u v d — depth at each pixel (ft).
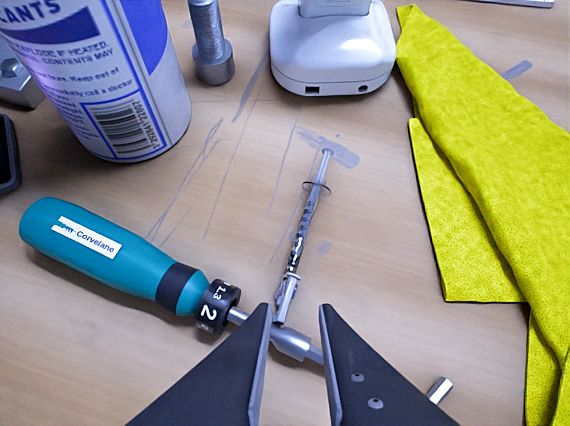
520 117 0.913
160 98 0.789
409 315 0.741
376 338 0.723
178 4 1.142
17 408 0.677
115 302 0.757
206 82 0.996
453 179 0.856
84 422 0.666
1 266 0.791
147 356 0.712
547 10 1.116
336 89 0.937
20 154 0.912
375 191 0.860
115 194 0.863
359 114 0.956
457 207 0.826
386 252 0.797
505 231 0.755
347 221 0.829
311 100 0.977
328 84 0.922
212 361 0.352
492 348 0.713
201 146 0.918
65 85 0.681
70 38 0.599
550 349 0.704
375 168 0.886
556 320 0.697
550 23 1.092
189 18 1.115
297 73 0.899
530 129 0.891
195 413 0.277
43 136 0.935
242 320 0.685
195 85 1.002
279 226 0.825
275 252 0.799
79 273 0.783
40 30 0.582
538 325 0.706
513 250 0.741
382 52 0.875
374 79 0.922
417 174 0.869
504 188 0.804
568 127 0.933
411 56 1.020
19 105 0.978
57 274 0.783
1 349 0.720
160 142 0.872
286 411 0.671
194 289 0.683
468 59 0.969
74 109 0.739
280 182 0.872
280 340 0.664
